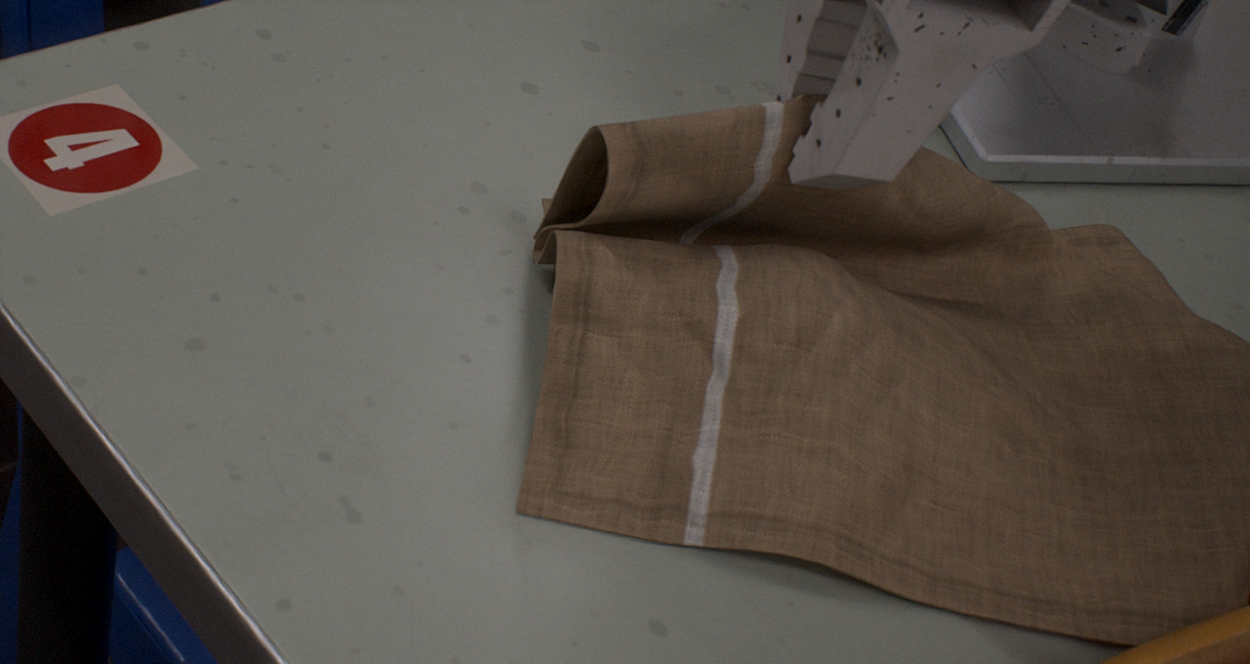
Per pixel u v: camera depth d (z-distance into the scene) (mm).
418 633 369
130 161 480
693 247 430
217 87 514
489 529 395
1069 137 539
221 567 375
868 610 392
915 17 374
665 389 414
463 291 458
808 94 418
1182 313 465
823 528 394
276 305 443
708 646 377
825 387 408
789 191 430
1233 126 557
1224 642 357
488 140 512
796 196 432
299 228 468
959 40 382
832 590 395
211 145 492
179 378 418
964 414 423
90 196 466
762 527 394
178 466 396
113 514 407
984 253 486
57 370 415
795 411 405
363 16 555
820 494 398
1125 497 420
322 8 556
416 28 554
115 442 400
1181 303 484
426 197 487
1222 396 443
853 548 394
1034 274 488
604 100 537
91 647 601
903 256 481
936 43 381
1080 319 470
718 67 561
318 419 414
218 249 457
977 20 380
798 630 384
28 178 468
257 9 550
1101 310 471
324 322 441
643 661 372
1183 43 596
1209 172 542
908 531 403
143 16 1909
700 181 418
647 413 413
